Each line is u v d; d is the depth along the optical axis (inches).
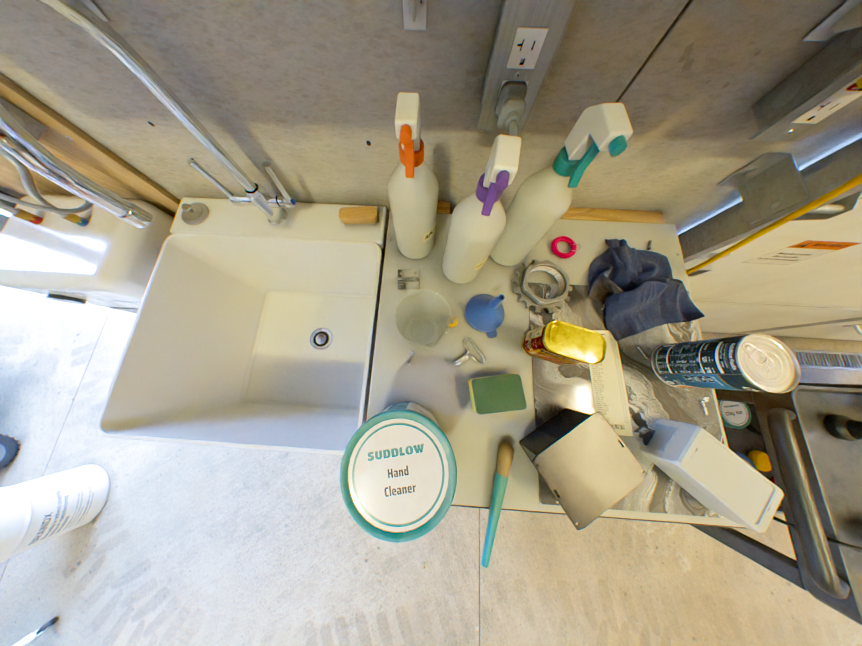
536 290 17.18
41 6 9.78
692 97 11.45
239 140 15.19
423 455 9.86
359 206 20.15
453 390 15.57
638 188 16.94
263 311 30.64
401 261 17.95
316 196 19.81
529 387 15.58
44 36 10.72
